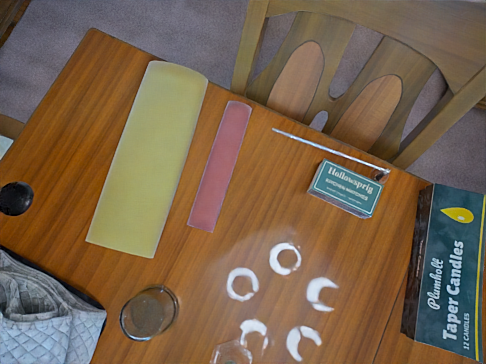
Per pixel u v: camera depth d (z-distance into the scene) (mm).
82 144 663
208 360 585
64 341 479
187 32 1548
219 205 618
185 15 1566
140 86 657
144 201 596
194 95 651
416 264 594
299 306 606
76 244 623
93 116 675
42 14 1553
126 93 686
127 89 688
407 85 536
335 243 630
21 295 525
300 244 628
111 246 577
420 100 1494
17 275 534
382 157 701
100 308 574
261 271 617
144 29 1548
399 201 648
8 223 629
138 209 592
